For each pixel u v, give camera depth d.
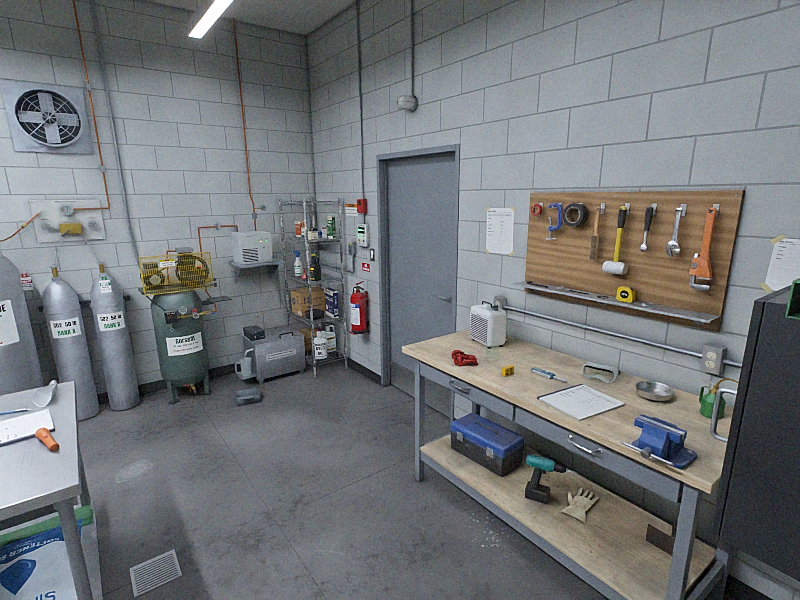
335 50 3.961
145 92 3.660
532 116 2.443
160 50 3.667
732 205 1.757
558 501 2.251
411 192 3.517
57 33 3.279
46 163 3.379
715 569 1.864
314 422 3.543
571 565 1.935
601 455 1.719
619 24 2.012
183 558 2.234
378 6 3.379
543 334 2.605
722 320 1.861
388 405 3.813
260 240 4.146
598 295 2.233
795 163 1.605
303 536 2.366
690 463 1.468
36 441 1.645
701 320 1.808
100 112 3.512
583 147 2.234
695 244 1.881
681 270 1.939
